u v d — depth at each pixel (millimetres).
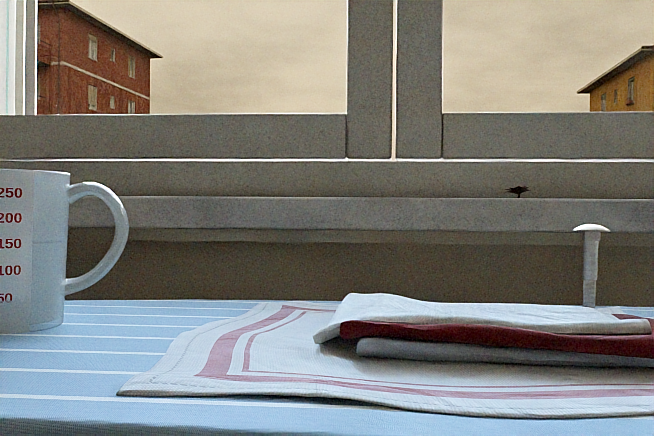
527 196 799
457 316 343
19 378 289
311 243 950
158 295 970
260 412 242
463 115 806
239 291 960
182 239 824
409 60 811
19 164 855
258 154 828
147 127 841
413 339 329
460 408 246
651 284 909
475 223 743
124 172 842
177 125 837
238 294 960
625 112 790
